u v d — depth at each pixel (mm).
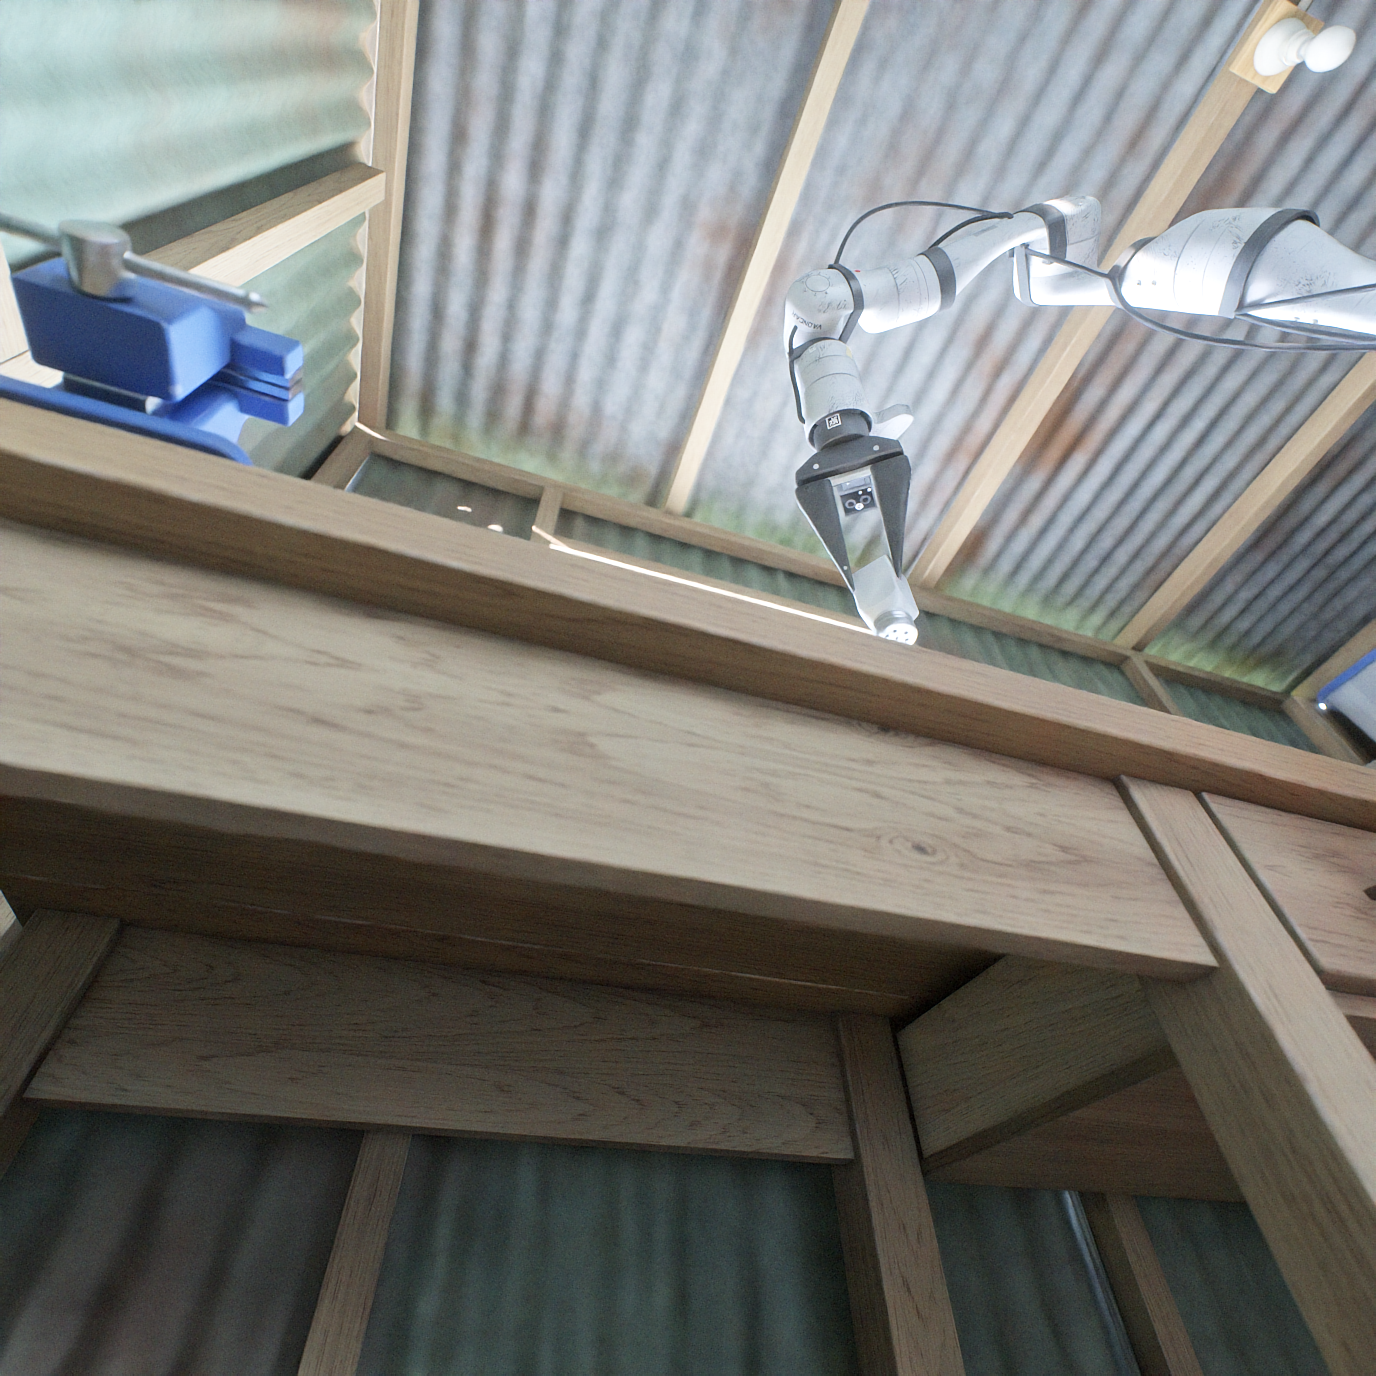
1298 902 482
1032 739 507
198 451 397
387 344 1514
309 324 1229
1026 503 1856
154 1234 625
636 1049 740
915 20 1264
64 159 625
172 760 309
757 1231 788
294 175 1050
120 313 375
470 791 347
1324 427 1694
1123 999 572
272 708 344
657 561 1689
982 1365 759
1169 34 1290
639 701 432
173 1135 685
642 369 1613
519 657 424
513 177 1377
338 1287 606
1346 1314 341
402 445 1581
